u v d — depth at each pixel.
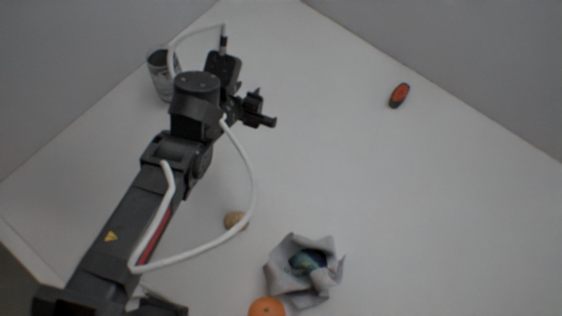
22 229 0.918
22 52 0.820
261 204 0.951
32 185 0.961
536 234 0.932
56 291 0.436
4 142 0.909
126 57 1.046
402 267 0.898
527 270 0.899
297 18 1.176
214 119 0.637
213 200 0.953
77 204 0.944
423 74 1.097
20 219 0.928
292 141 1.018
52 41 0.858
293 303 0.865
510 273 0.896
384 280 0.887
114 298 0.448
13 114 0.886
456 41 0.961
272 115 1.046
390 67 1.112
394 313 0.860
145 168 0.569
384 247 0.915
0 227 0.922
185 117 0.618
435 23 0.964
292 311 0.858
